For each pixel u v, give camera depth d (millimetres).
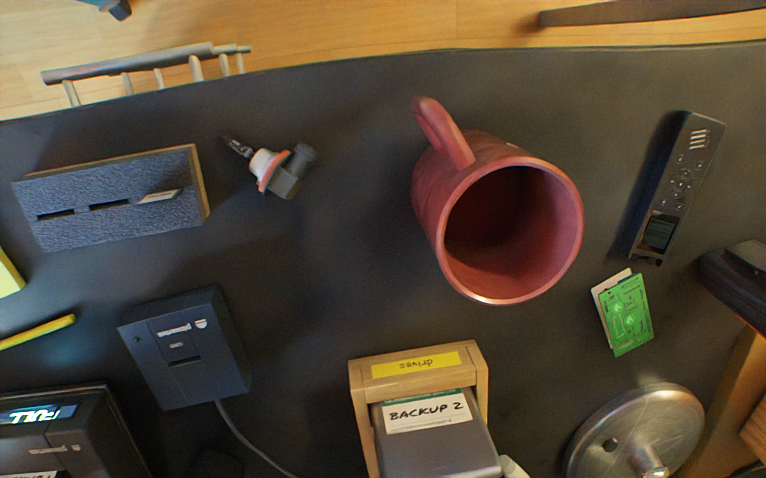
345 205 303
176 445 416
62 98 794
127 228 267
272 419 410
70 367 349
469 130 274
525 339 390
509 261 282
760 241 353
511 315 374
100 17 727
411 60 250
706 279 353
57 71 375
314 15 775
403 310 359
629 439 460
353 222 311
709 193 321
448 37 825
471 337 382
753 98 280
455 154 213
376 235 319
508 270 276
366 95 261
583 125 284
